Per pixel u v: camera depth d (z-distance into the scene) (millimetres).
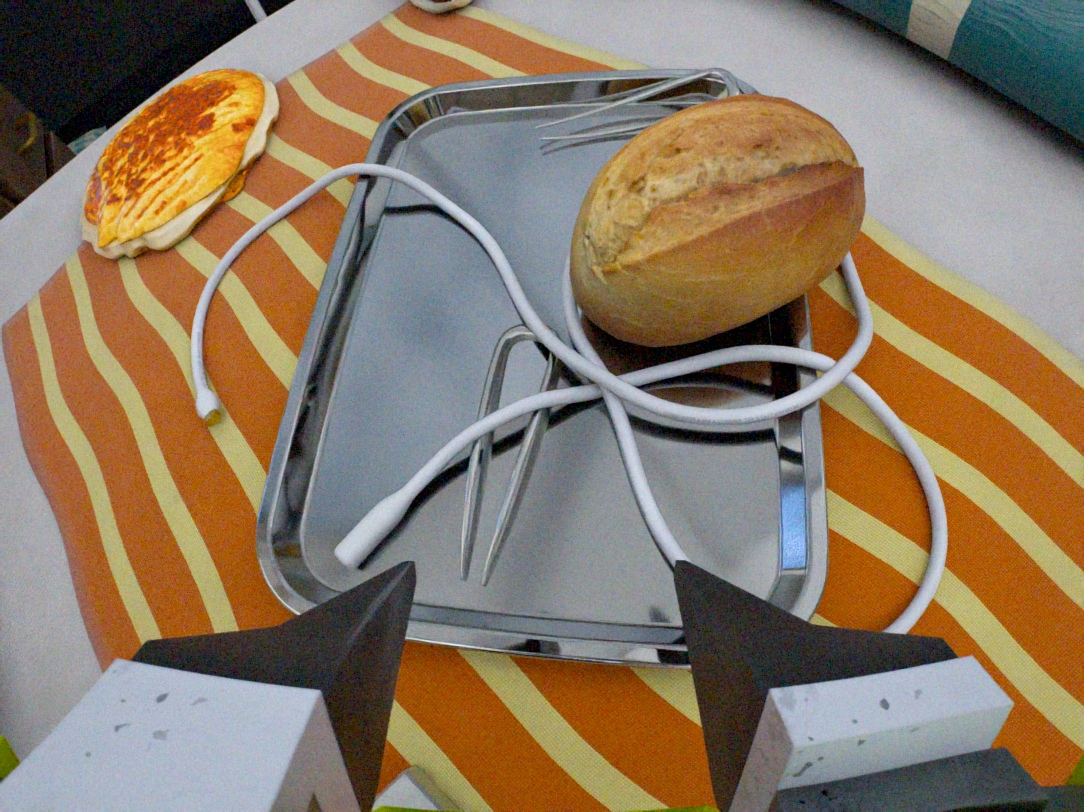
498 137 350
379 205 337
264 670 80
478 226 312
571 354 257
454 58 399
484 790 207
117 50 1395
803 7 375
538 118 352
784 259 203
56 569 283
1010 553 204
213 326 330
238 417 299
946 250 270
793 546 218
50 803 50
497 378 280
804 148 202
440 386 283
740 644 89
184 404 310
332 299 299
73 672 255
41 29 1235
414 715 223
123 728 62
